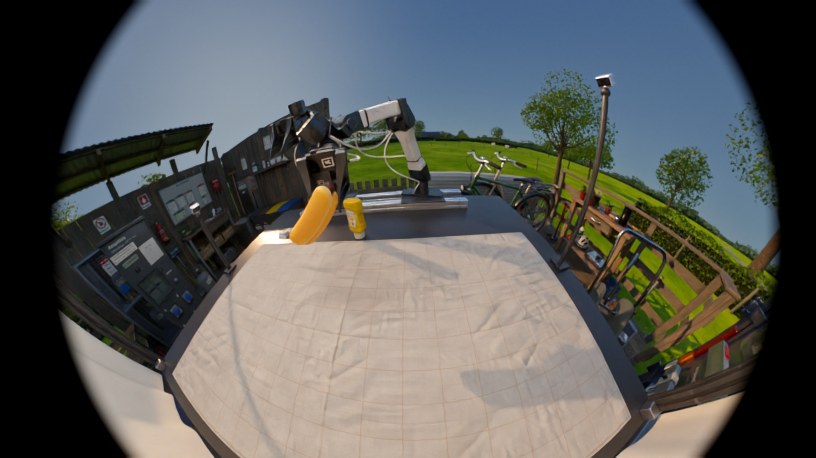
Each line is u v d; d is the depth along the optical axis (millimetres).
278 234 639
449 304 343
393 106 421
